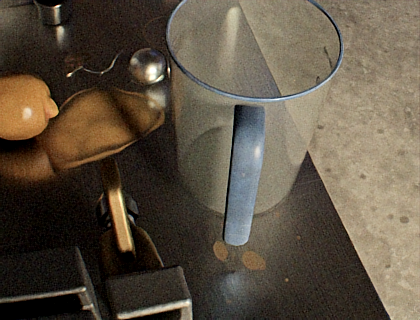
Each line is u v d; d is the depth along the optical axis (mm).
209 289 487
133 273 221
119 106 611
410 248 1572
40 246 469
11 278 171
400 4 2404
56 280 177
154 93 637
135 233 248
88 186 531
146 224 519
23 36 651
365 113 1912
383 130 1874
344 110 1901
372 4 2360
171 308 216
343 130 1838
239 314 476
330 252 543
